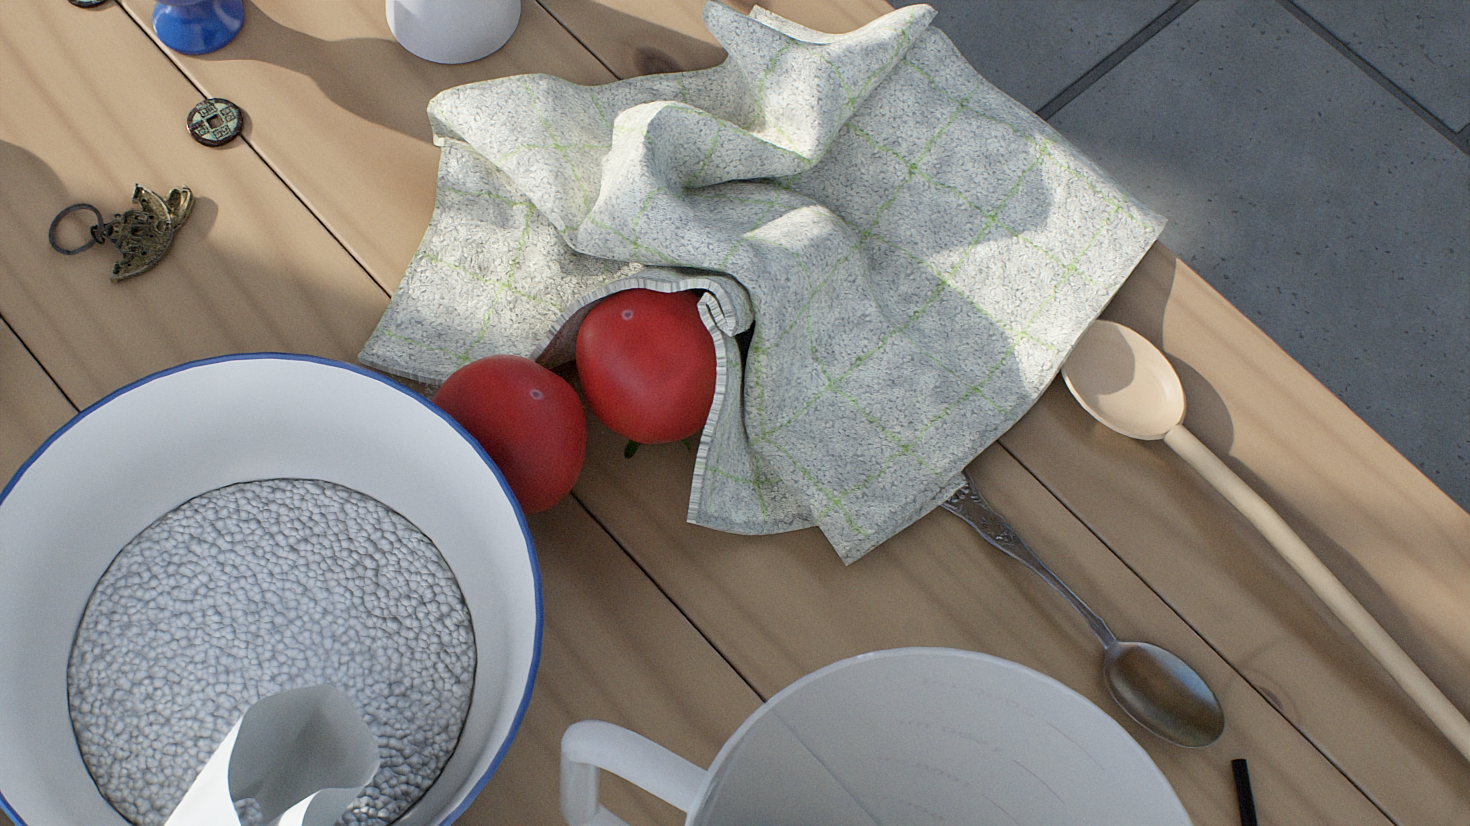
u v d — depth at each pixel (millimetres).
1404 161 1640
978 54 1688
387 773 608
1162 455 697
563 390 643
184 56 774
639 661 660
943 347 711
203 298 724
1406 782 642
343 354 713
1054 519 685
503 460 627
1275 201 1621
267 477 658
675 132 703
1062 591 662
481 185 713
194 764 607
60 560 628
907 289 722
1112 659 657
